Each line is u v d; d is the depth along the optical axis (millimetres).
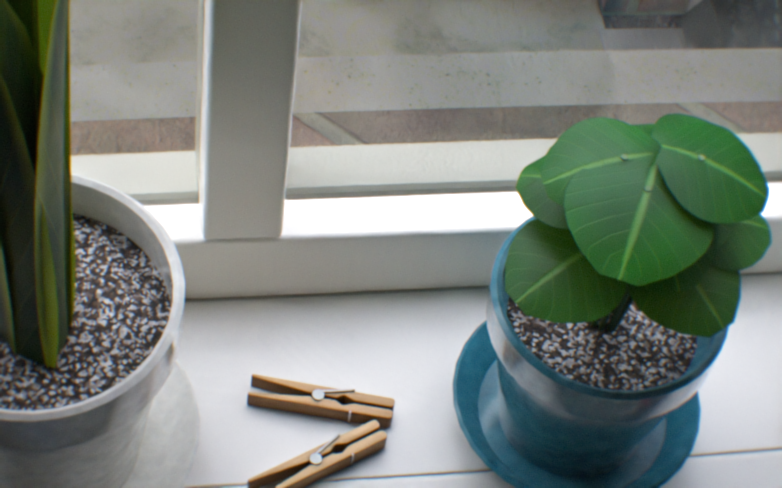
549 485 883
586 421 826
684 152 744
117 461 820
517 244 785
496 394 912
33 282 723
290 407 898
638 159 747
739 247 783
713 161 744
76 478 807
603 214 733
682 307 764
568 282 770
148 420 884
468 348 910
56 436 747
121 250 816
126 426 792
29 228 694
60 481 804
